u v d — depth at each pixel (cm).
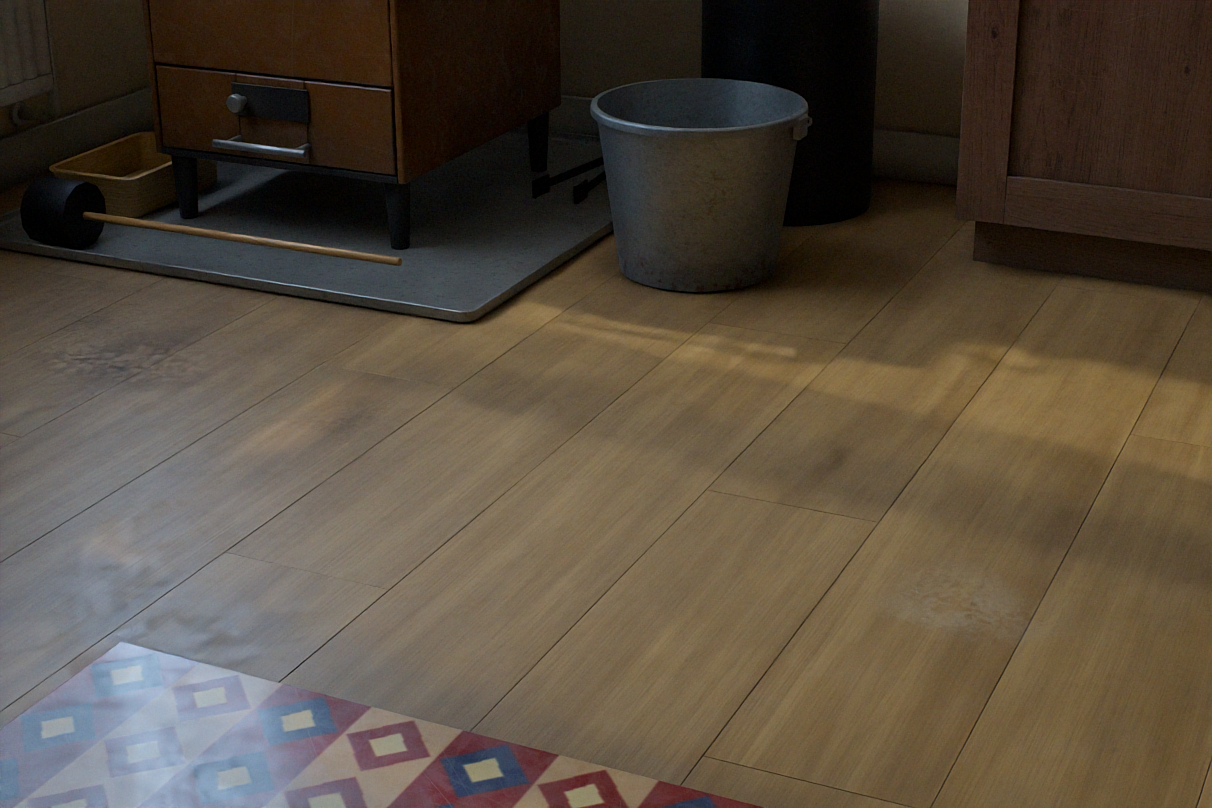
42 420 224.8
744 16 281.6
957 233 288.1
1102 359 240.2
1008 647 174.7
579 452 215.3
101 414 226.3
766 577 187.6
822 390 231.5
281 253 280.2
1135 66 252.3
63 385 234.8
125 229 291.7
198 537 196.4
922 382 233.7
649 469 211.0
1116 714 164.0
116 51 336.3
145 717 163.7
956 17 301.9
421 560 191.4
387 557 192.1
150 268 272.9
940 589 185.0
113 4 333.4
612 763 157.8
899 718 163.8
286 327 253.0
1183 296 261.7
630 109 275.1
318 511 201.8
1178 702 165.6
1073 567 188.9
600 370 238.0
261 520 199.9
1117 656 173.0
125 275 273.0
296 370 238.8
